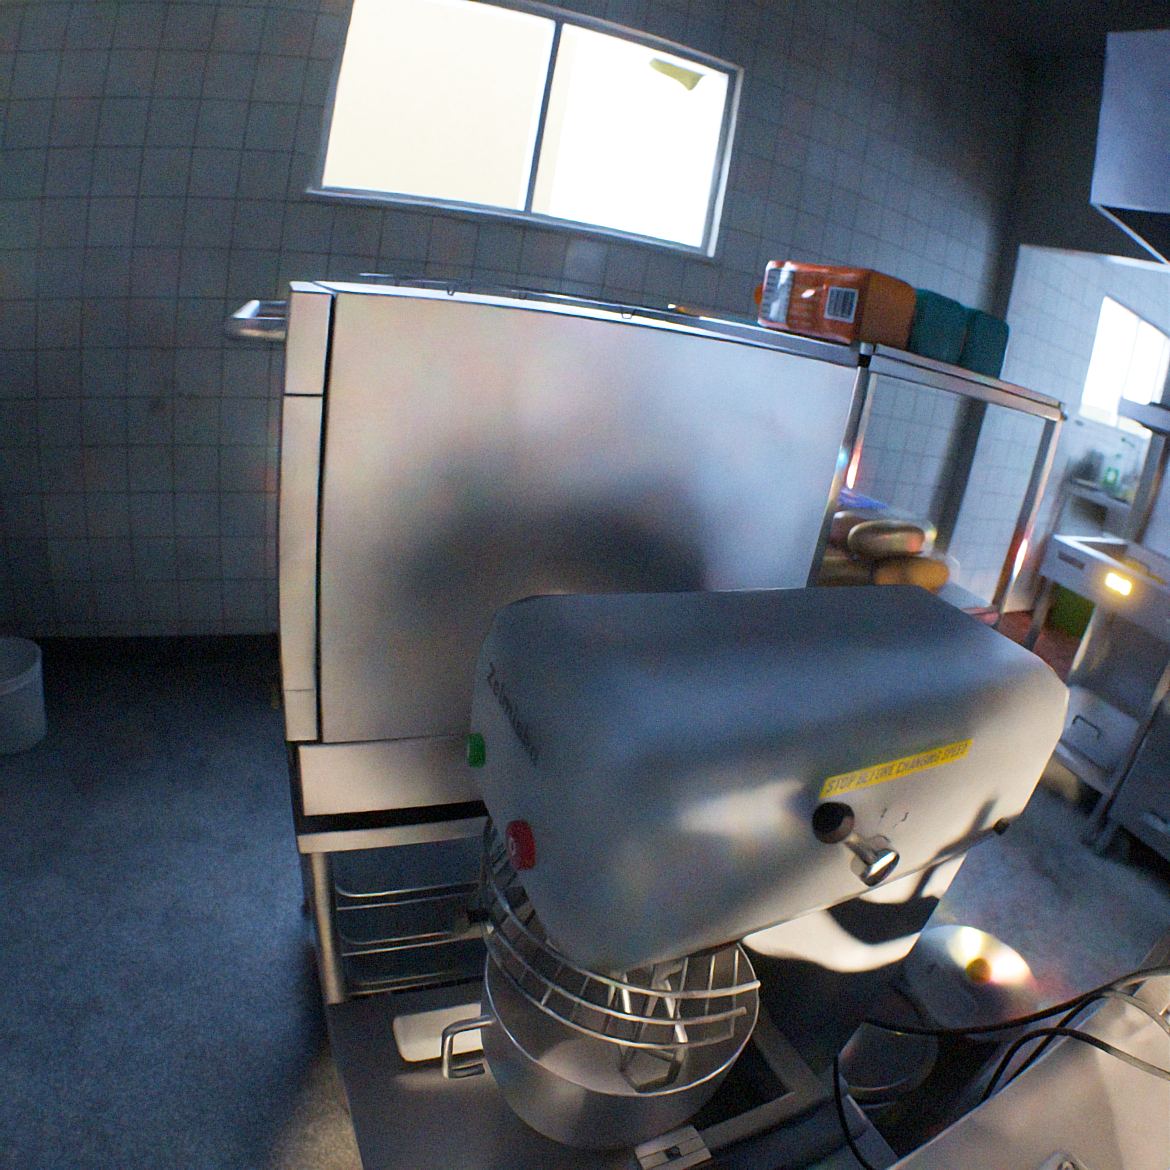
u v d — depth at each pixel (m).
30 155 1.449
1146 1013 0.380
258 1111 0.947
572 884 0.338
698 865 0.328
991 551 3.789
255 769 1.828
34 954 1.079
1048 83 2.507
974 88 2.536
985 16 2.312
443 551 0.642
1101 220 2.430
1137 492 2.440
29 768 1.568
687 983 0.655
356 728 0.678
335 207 1.898
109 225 1.642
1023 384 3.375
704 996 0.375
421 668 0.680
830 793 0.347
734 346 0.674
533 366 0.607
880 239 2.670
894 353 0.839
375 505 0.601
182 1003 1.107
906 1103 1.029
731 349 0.674
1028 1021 0.491
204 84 1.584
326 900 0.767
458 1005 0.736
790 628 0.466
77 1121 0.802
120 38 1.416
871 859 0.367
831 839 0.331
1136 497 2.445
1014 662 0.467
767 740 0.349
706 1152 0.469
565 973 0.686
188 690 2.096
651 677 0.377
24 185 1.477
